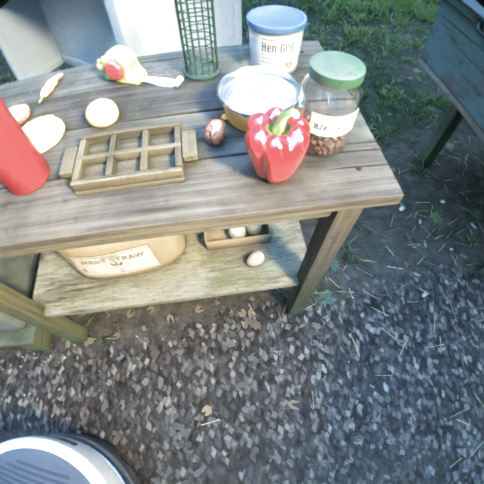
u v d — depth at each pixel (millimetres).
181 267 876
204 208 415
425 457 840
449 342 1016
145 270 844
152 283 853
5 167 382
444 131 1231
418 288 1120
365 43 2005
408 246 1210
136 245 730
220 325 1068
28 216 416
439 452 843
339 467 842
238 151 468
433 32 783
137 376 987
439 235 1234
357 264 1175
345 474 831
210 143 470
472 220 1270
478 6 568
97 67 561
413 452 850
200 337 1048
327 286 1134
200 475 842
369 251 1202
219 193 428
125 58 525
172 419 922
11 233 402
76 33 1378
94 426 907
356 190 426
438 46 780
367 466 839
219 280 854
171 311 1095
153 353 1023
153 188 435
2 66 2083
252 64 570
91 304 825
